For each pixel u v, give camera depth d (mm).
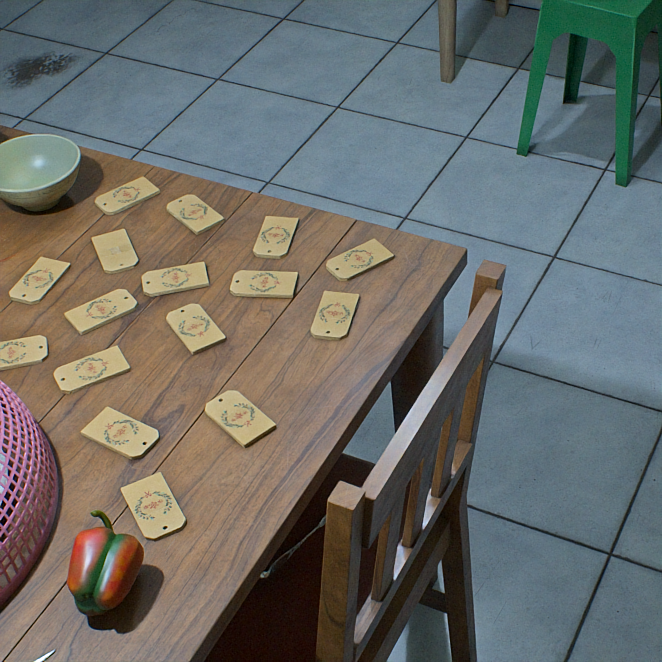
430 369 1834
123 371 1570
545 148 3278
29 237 1789
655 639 2142
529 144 3293
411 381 1848
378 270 1717
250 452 1467
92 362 1580
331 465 1480
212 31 3791
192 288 1692
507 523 2338
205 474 1443
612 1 2927
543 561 2271
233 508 1404
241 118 3418
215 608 1303
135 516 1390
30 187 1851
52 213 1832
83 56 3692
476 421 1663
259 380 1558
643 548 2288
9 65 3662
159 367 1580
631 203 3088
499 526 2333
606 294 2829
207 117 3425
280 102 3476
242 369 1574
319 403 1526
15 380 1567
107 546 1280
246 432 1482
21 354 1595
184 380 1561
